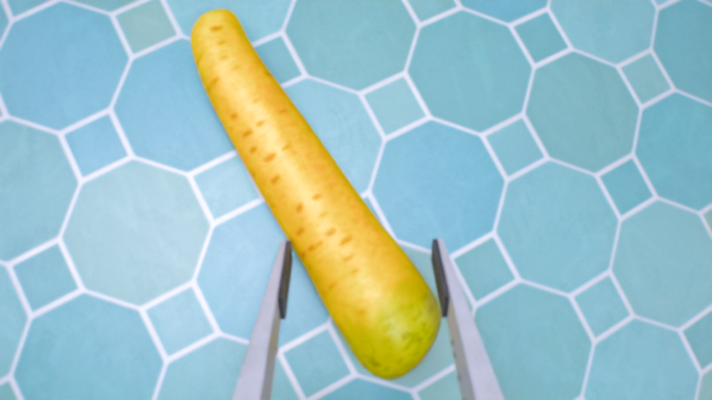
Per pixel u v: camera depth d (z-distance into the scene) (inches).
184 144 9.21
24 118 8.93
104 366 8.51
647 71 10.61
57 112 9.02
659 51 10.72
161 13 9.51
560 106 10.22
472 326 6.73
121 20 9.40
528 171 9.93
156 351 8.65
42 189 8.79
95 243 8.78
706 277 10.09
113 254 8.79
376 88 9.80
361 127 9.66
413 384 9.09
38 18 9.22
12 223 8.65
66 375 8.41
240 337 8.85
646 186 10.21
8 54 9.05
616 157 10.21
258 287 9.01
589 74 10.41
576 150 10.13
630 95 10.47
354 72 9.80
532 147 10.02
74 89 9.11
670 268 10.02
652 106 10.50
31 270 8.58
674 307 9.91
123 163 9.03
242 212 9.17
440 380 9.16
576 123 10.21
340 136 9.58
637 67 10.59
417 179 9.64
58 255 8.67
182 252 8.94
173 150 9.17
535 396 9.32
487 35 10.25
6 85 8.97
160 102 9.27
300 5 9.87
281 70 9.63
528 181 9.90
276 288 7.35
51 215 8.75
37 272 8.59
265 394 6.16
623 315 9.75
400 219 9.49
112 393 8.46
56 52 9.17
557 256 9.76
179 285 8.85
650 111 10.47
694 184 10.36
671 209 10.21
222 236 9.06
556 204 9.91
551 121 10.15
